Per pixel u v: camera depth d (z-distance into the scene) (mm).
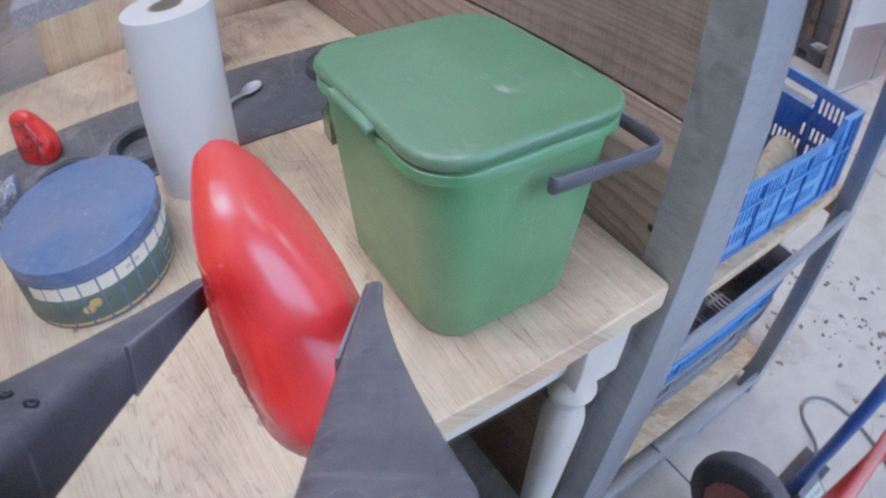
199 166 146
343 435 86
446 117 404
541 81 449
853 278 1616
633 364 669
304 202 654
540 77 454
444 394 472
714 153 470
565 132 402
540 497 869
